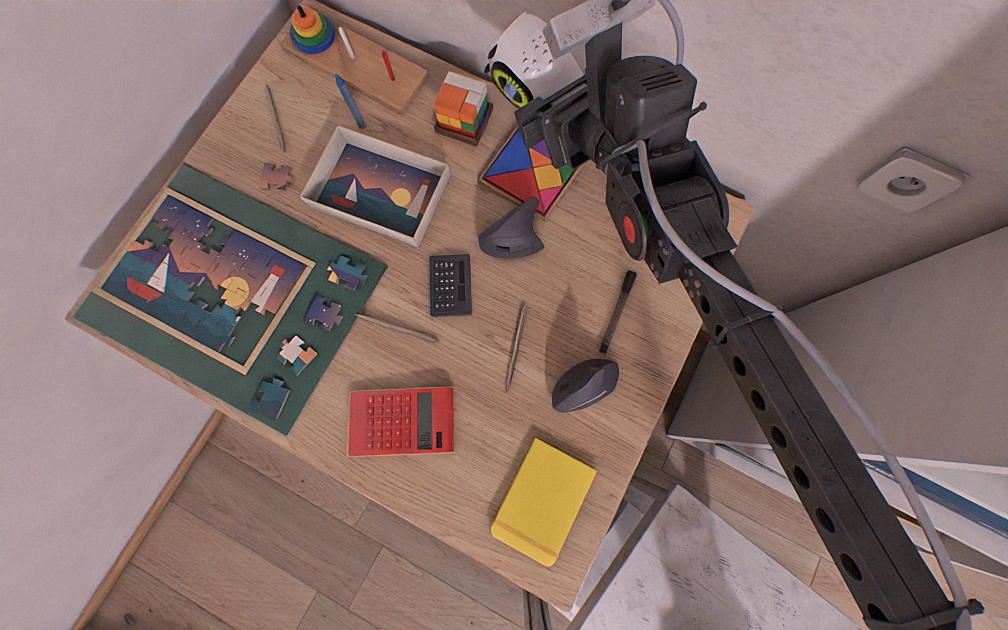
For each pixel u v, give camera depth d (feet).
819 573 4.384
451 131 2.585
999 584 4.365
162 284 2.416
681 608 2.312
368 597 4.340
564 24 1.222
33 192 2.321
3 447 2.804
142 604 4.328
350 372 2.356
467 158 2.608
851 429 2.183
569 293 2.443
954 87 1.605
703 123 2.296
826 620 2.301
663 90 1.163
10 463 2.894
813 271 2.940
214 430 4.659
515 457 2.269
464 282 2.430
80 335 2.913
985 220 2.011
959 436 1.647
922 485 2.509
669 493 2.443
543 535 2.151
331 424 2.302
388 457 2.269
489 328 2.404
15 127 2.136
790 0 1.612
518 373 2.355
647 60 1.299
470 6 2.355
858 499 0.918
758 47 1.816
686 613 2.308
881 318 2.375
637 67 1.284
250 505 4.510
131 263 2.440
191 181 2.557
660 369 2.359
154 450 4.053
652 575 2.344
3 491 2.940
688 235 1.178
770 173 2.375
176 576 4.378
